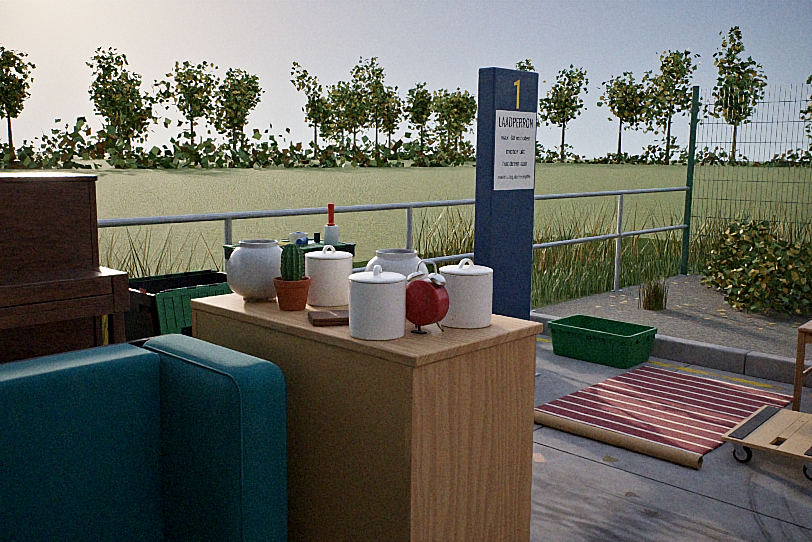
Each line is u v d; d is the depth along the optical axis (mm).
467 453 1662
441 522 1624
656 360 5178
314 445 1747
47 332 3180
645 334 5015
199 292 3618
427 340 1624
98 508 1673
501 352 1711
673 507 3032
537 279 8033
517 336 1734
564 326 5173
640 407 4192
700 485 3236
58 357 1691
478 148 4364
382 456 1596
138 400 1712
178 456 1720
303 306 1920
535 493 3135
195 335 2044
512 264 4549
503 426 1747
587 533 2814
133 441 1714
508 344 1727
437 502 1607
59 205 3149
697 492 3169
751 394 4449
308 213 4852
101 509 1678
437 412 1576
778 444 3709
